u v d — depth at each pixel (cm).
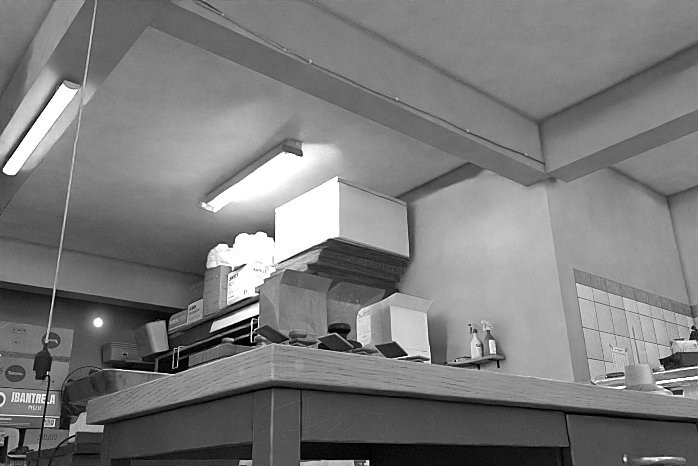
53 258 647.5
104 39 292.1
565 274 422.4
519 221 450.1
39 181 513.0
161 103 413.6
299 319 115.5
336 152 480.7
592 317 427.9
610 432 98.5
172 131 446.4
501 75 394.4
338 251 482.7
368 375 66.8
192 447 72.3
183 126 440.6
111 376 198.5
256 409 63.8
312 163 496.1
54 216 579.0
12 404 541.6
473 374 77.5
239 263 554.9
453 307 480.4
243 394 66.3
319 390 66.0
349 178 522.2
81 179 511.6
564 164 422.8
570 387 89.9
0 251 617.6
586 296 430.9
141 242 645.6
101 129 441.5
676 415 107.5
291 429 62.5
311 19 325.6
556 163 427.9
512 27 352.8
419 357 75.9
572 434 92.0
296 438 62.5
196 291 648.4
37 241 635.7
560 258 424.3
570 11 341.9
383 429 69.9
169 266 717.5
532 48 370.4
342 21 341.2
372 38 353.6
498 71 390.5
